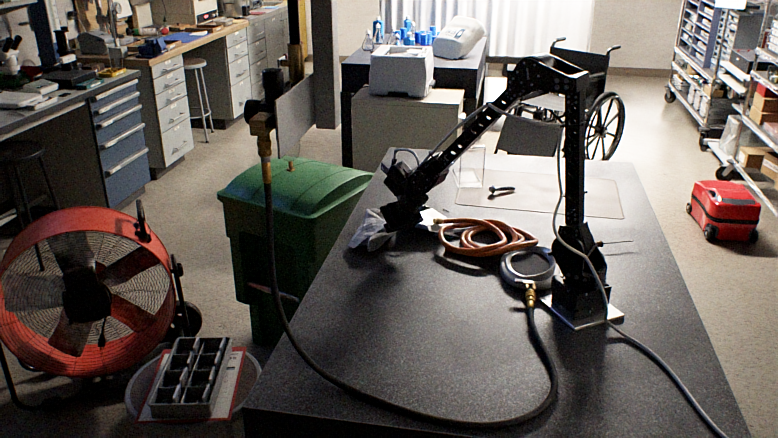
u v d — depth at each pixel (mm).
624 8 7796
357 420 1194
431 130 4097
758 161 4584
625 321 1487
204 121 5610
